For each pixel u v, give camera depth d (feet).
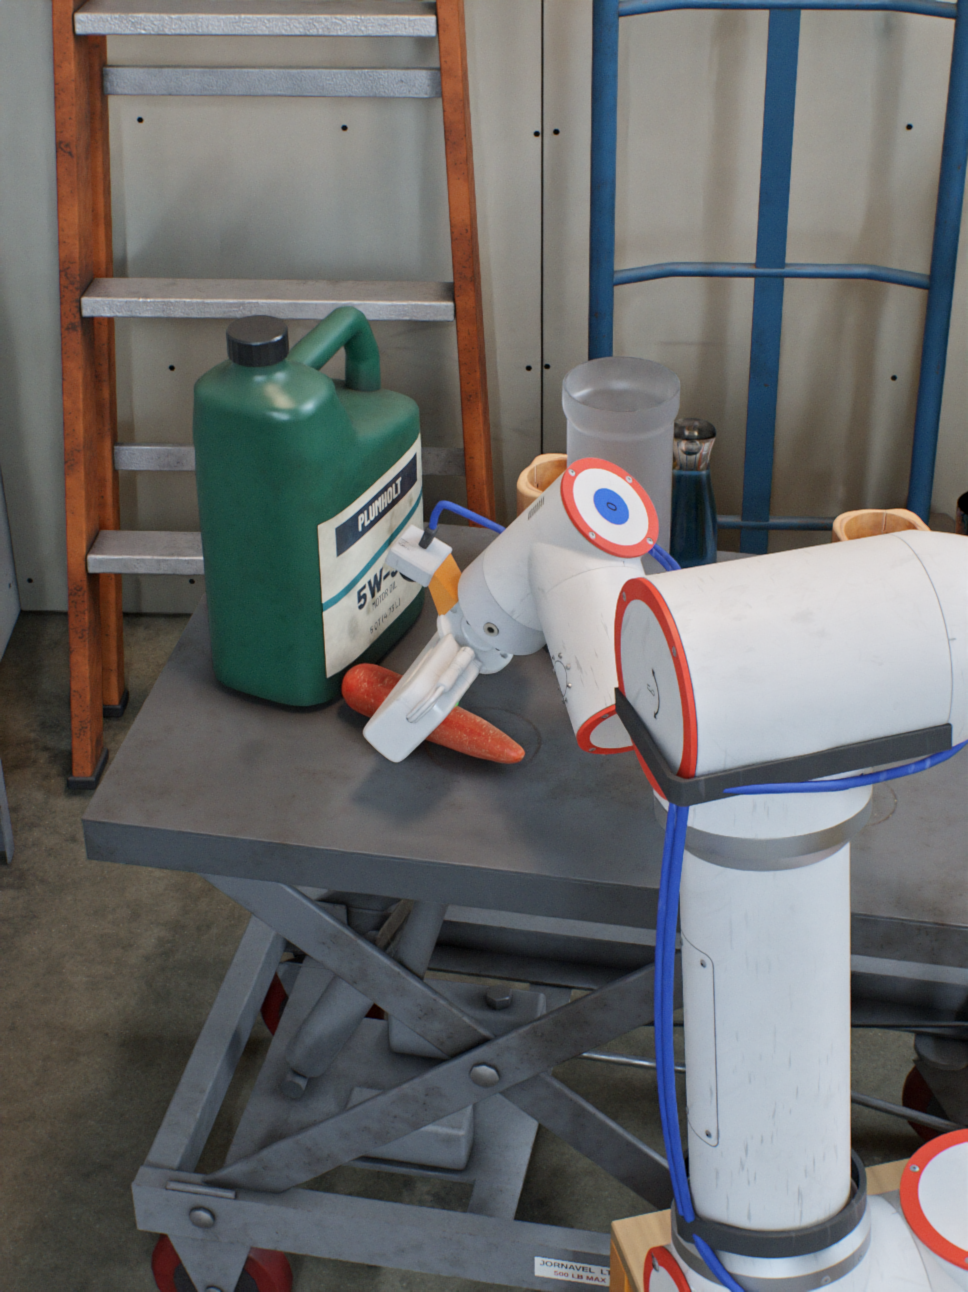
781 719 3.966
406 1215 6.579
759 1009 4.250
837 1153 4.438
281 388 5.754
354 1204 6.614
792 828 4.058
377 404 6.184
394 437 6.105
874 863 5.676
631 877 5.645
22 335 9.413
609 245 7.974
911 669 4.006
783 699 3.956
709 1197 4.485
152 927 8.516
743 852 4.082
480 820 5.827
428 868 5.721
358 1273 7.219
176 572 8.705
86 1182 7.531
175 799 5.910
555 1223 7.370
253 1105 7.174
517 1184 6.905
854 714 4.003
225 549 6.001
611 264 8.018
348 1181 7.521
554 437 9.540
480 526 8.572
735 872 4.150
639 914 5.669
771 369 8.314
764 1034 4.270
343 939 6.132
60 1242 7.332
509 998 7.187
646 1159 6.349
